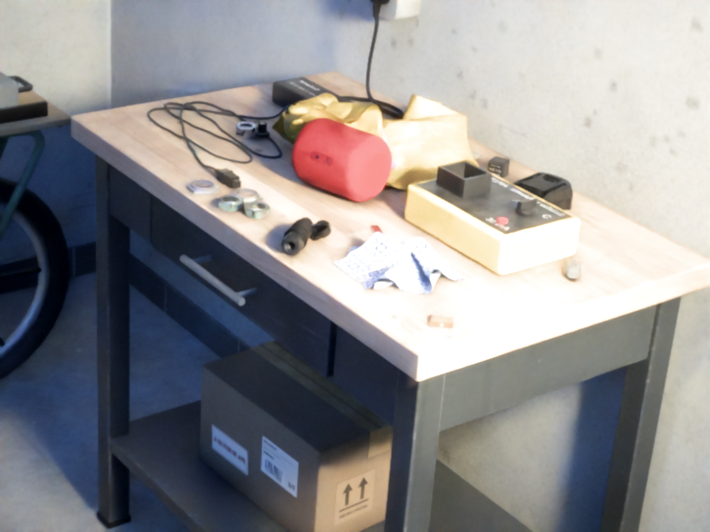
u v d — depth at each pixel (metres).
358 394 2.036
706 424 2.257
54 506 2.886
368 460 2.483
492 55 2.472
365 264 2.052
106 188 2.526
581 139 2.344
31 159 2.998
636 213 2.281
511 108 2.462
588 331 2.095
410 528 2.014
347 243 2.123
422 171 2.323
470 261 2.097
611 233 2.219
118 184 2.495
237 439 2.587
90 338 3.495
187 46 3.281
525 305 1.984
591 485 2.501
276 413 2.491
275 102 2.624
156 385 3.322
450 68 2.567
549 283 2.050
